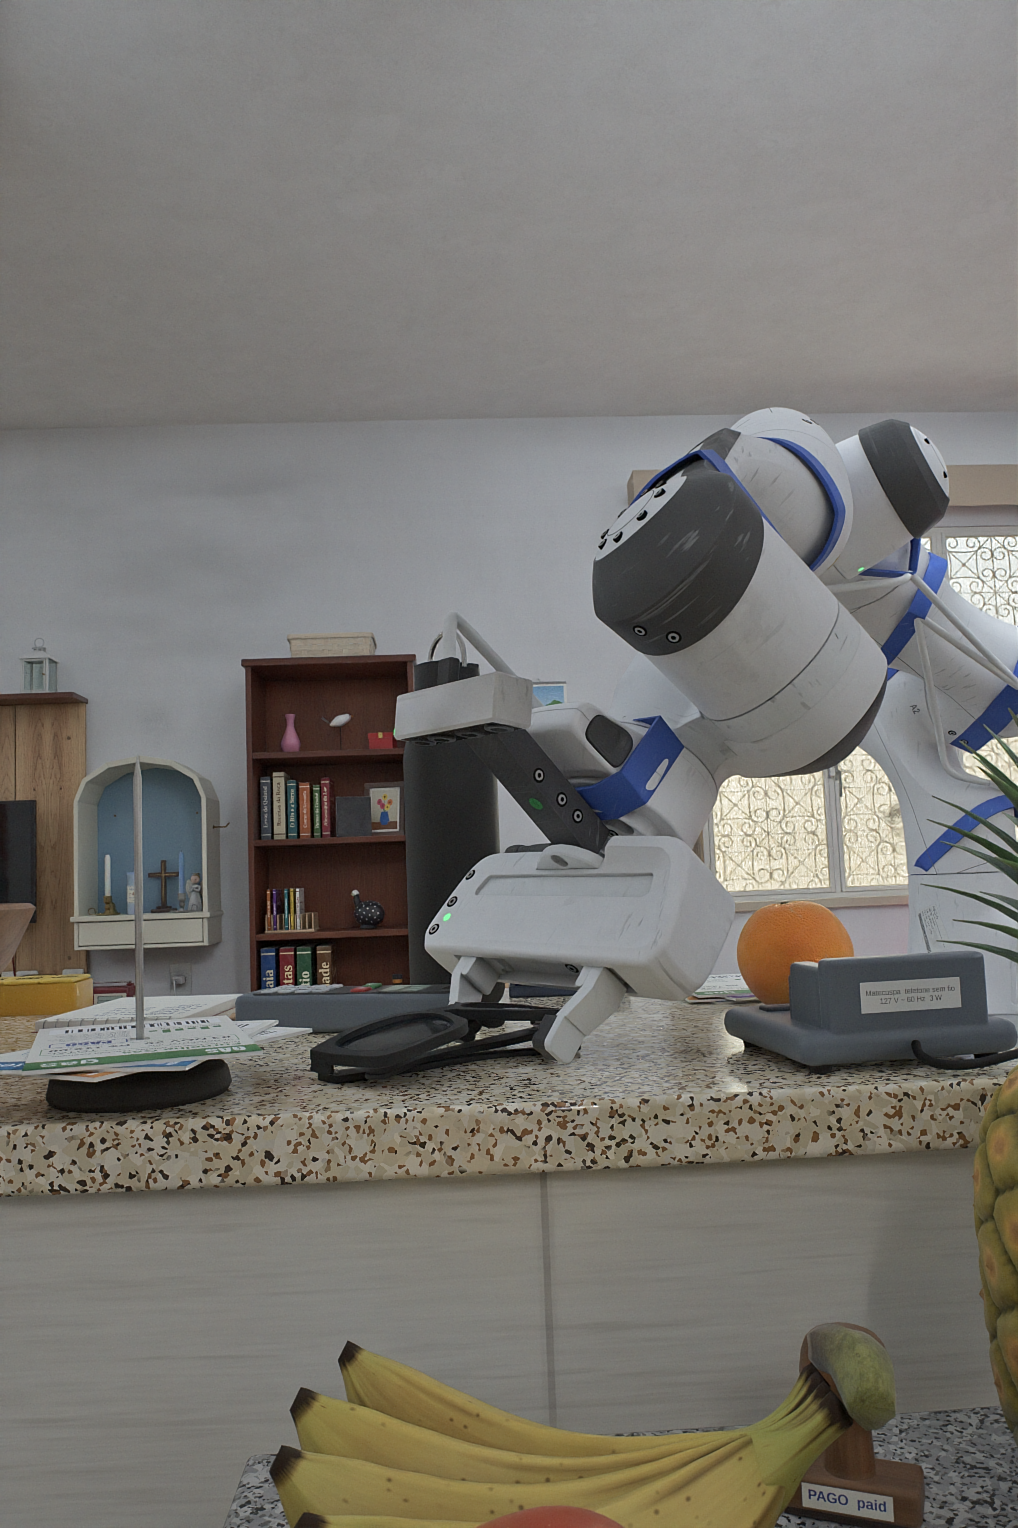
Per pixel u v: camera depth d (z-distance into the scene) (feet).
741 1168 1.551
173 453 13.557
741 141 8.631
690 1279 1.534
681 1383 1.520
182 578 13.417
